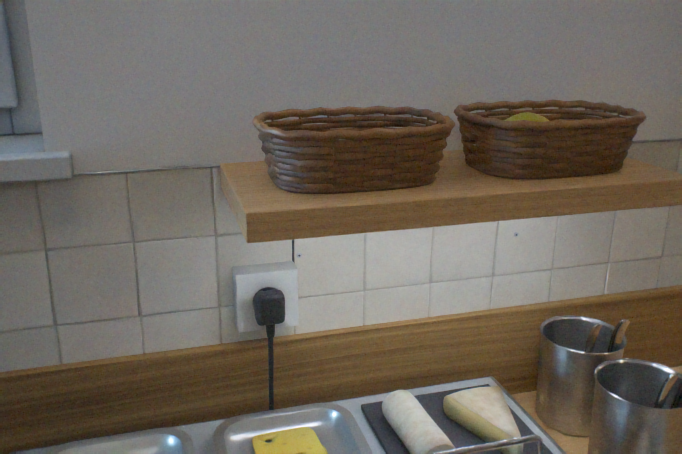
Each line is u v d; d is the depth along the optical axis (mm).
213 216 852
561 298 1051
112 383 867
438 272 972
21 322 824
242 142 839
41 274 813
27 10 728
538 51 916
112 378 865
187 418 914
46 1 730
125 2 753
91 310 844
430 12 856
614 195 754
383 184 713
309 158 684
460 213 705
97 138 789
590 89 957
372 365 973
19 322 823
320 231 666
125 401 880
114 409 879
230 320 902
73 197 796
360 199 685
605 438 841
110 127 789
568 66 936
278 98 835
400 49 860
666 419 795
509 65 910
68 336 846
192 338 895
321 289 927
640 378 900
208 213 848
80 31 749
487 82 908
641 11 942
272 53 816
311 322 938
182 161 825
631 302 1077
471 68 895
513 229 986
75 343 851
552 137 748
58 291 825
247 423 835
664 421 795
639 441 810
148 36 770
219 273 877
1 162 739
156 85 789
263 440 814
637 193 763
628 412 806
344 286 936
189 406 909
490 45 893
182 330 887
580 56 936
